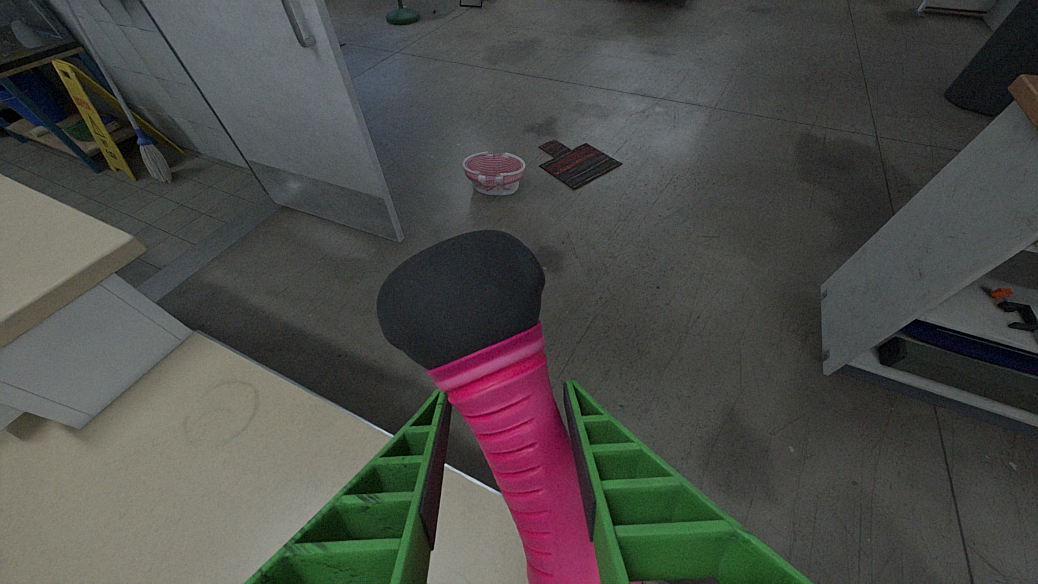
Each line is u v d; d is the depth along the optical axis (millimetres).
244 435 441
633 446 113
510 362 117
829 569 1080
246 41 1355
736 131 2570
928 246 1159
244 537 377
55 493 407
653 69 3228
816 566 1085
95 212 2182
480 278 108
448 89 3087
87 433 447
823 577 1070
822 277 1752
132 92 2355
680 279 1766
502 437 125
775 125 2606
